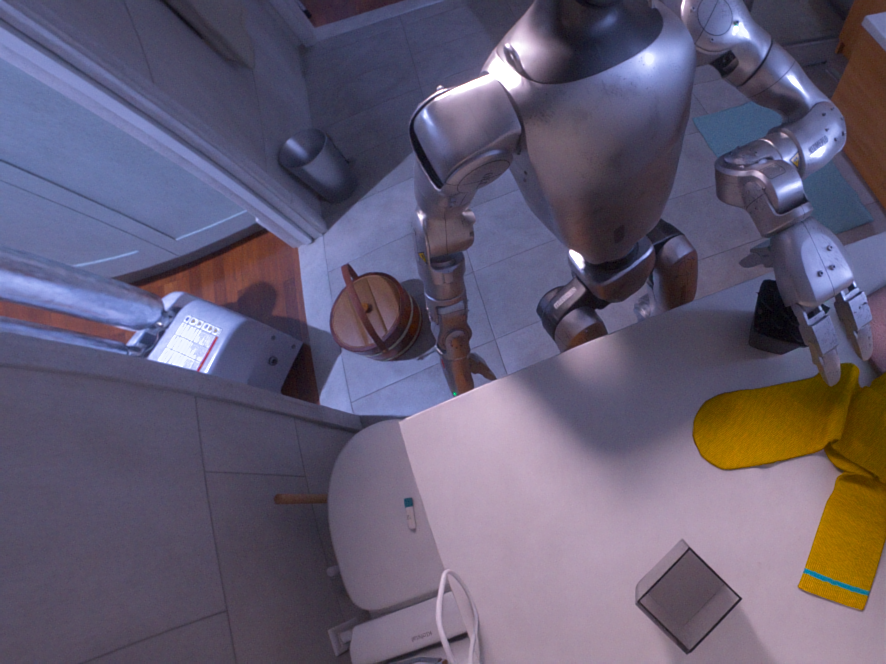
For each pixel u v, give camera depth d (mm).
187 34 1149
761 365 522
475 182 339
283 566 823
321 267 1497
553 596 458
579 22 278
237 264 1510
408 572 822
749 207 393
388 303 1299
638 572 465
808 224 382
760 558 470
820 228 385
